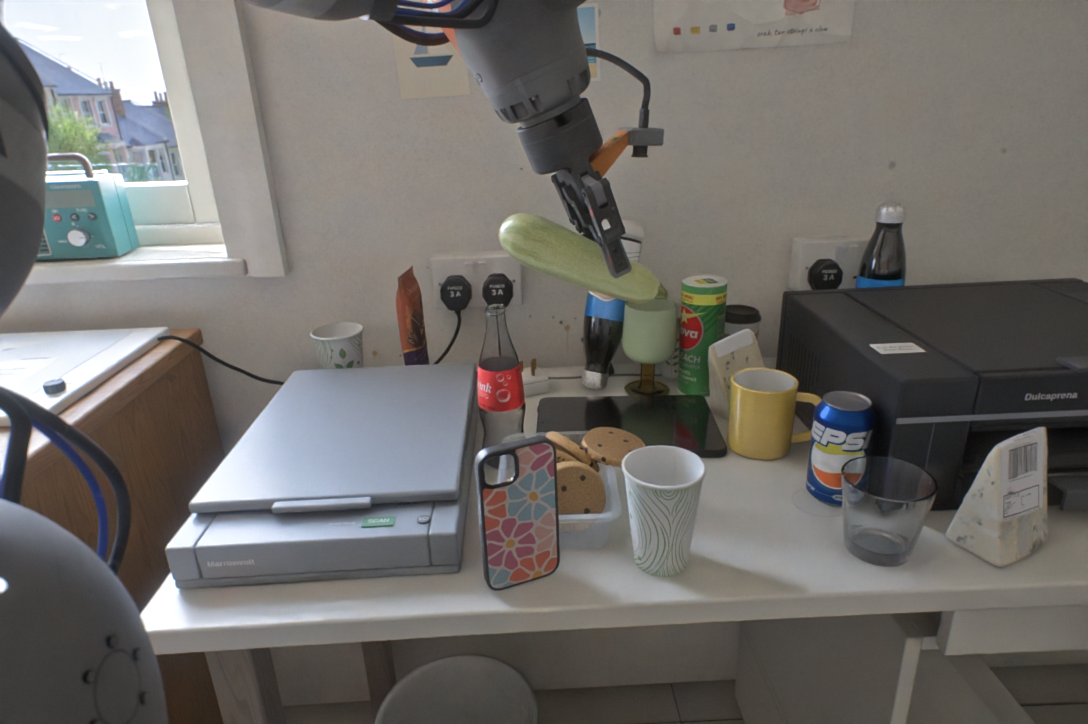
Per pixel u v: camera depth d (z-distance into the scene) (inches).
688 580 26.52
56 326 45.95
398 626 25.37
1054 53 42.14
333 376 40.12
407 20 22.00
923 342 31.82
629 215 44.68
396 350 47.47
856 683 34.52
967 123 43.42
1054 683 57.42
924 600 25.84
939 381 27.82
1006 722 44.19
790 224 45.31
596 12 40.24
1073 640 28.36
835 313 35.94
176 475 42.13
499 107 25.36
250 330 46.55
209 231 48.89
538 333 47.41
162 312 45.87
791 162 43.86
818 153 43.72
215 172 42.17
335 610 25.68
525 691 44.73
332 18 20.03
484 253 44.52
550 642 56.33
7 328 45.88
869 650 32.97
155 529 39.59
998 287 39.04
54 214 43.57
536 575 26.75
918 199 45.04
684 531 25.93
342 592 26.58
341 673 56.65
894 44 41.58
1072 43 41.98
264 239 43.35
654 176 43.84
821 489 30.52
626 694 57.51
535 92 24.33
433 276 44.02
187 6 38.88
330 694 57.42
